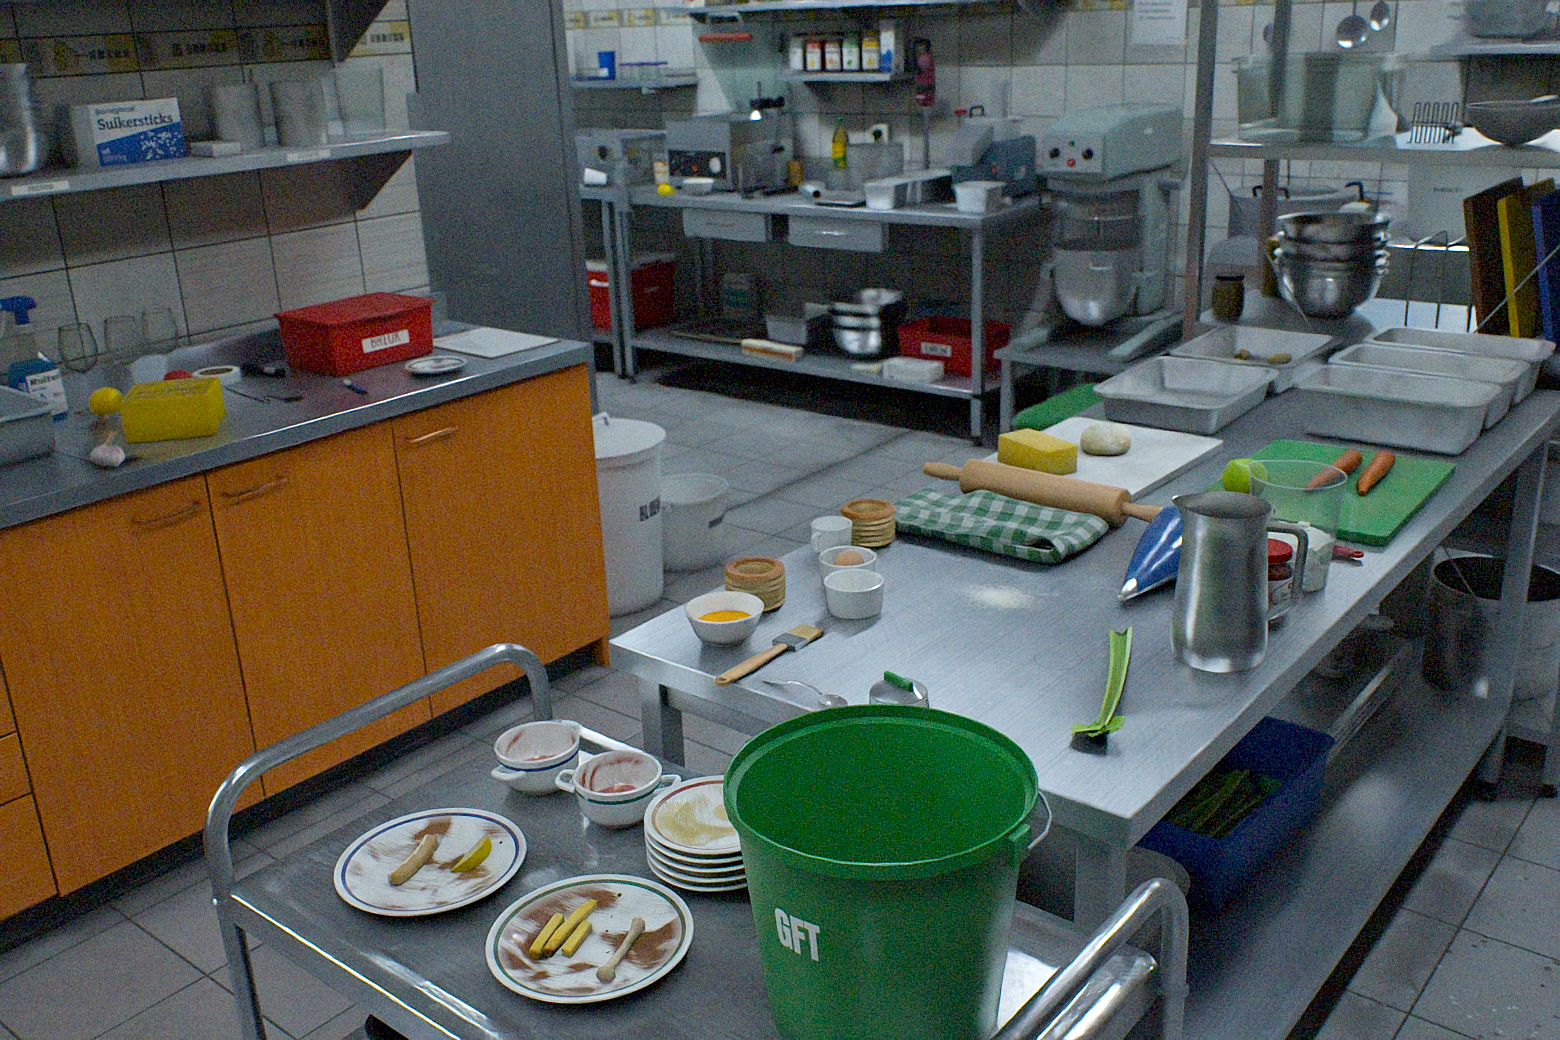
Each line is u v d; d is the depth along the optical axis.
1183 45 5.354
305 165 3.541
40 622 2.659
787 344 6.493
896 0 5.764
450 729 3.574
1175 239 5.596
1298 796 2.536
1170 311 5.545
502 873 1.562
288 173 3.510
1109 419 2.734
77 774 2.769
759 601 1.875
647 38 7.039
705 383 6.773
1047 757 1.552
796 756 1.386
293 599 3.071
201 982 2.684
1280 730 2.672
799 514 4.988
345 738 3.245
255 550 2.978
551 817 1.698
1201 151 3.162
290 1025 2.559
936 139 6.155
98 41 3.106
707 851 1.498
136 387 2.981
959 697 1.694
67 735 2.739
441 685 1.771
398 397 3.158
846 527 2.103
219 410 3.010
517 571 3.555
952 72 6.012
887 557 2.127
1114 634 1.806
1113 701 1.656
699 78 6.900
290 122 3.258
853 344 6.093
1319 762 2.576
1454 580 3.375
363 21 3.441
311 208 3.575
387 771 3.408
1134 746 1.567
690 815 1.587
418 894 1.546
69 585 2.688
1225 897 2.384
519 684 3.728
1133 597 1.948
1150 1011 2.169
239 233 3.440
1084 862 1.512
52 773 2.730
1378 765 2.815
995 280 6.169
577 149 7.209
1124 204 5.075
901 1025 1.229
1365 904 2.396
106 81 3.134
